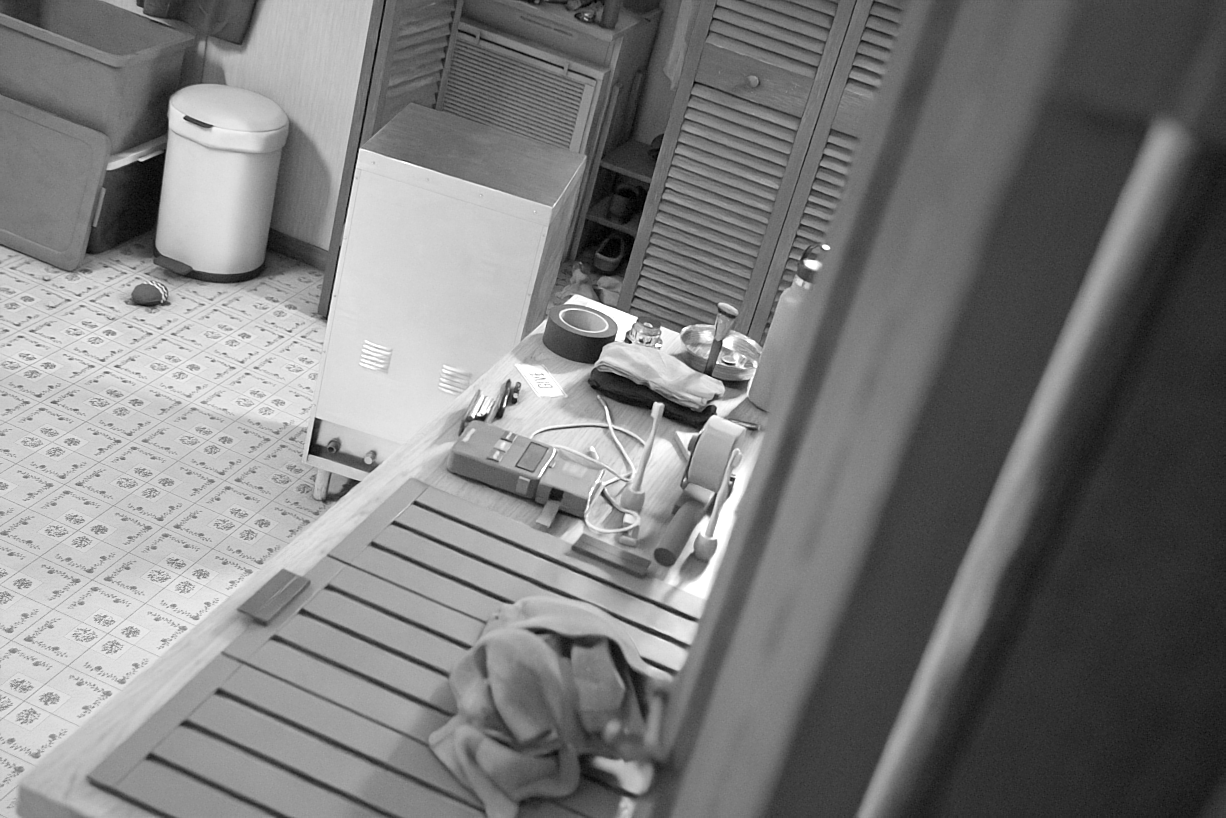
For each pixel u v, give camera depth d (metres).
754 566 0.807
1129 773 0.507
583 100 4.606
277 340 4.003
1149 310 0.456
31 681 2.729
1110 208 0.446
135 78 3.986
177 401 3.632
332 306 3.184
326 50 4.172
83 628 2.879
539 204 3.016
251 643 1.743
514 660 1.637
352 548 1.945
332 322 3.200
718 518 2.241
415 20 3.880
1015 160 0.443
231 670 1.696
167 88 4.152
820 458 0.665
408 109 3.293
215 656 1.721
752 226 4.007
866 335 0.635
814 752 0.541
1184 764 0.500
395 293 3.148
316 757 1.613
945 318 0.468
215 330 3.968
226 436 3.555
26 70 3.986
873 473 0.512
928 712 0.574
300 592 1.838
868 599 0.511
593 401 2.458
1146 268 0.452
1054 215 0.449
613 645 1.729
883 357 0.555
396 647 1.798
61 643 2.830
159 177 4.282
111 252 4.197
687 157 4.005
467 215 3.051
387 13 3.773
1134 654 0.491
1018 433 0.480
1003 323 0.465
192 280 4.173
